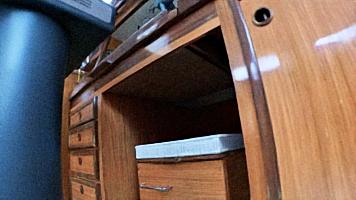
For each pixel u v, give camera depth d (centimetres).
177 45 45.4
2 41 21.3
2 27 21.7
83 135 77.0
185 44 44.3
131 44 56.9
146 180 54.8
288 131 25.0
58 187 25.1
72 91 97.5
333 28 21.8
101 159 65.1
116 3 117.6
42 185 21.6
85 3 30.6
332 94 21.3
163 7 74.4
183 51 49.8
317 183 20.9
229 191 38.7
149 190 53.3
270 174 25.2
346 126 19.7
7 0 22.8
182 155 46.5
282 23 27.2
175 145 48.3
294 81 25.3
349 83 20.0
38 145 22.4
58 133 27.7
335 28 21.6
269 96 27.7
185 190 44.4
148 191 53.5
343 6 21.1
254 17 30.7
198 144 43.6
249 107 31.1
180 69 61.3
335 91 21.1
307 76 24.0
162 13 48.4
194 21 42.6
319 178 20.9
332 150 20.4
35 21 24.8
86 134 74.6
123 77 61.0
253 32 30.8
